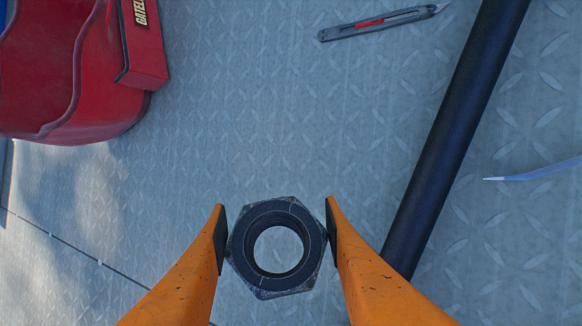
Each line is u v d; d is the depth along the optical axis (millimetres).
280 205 181
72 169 919
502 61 317
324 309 442
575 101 303
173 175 648
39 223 1041
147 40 644
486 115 344
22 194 1147
